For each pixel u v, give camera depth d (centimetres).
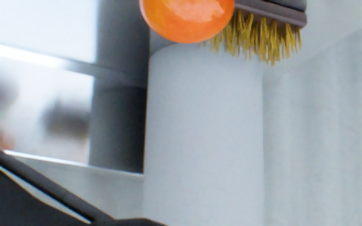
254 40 78.9
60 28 79.9
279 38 80.2
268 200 103.2
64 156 83.7
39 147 82.5
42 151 82.5
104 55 85.5
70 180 89.9
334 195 108.6
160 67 83.6
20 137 81.7
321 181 108.8
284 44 84.7
